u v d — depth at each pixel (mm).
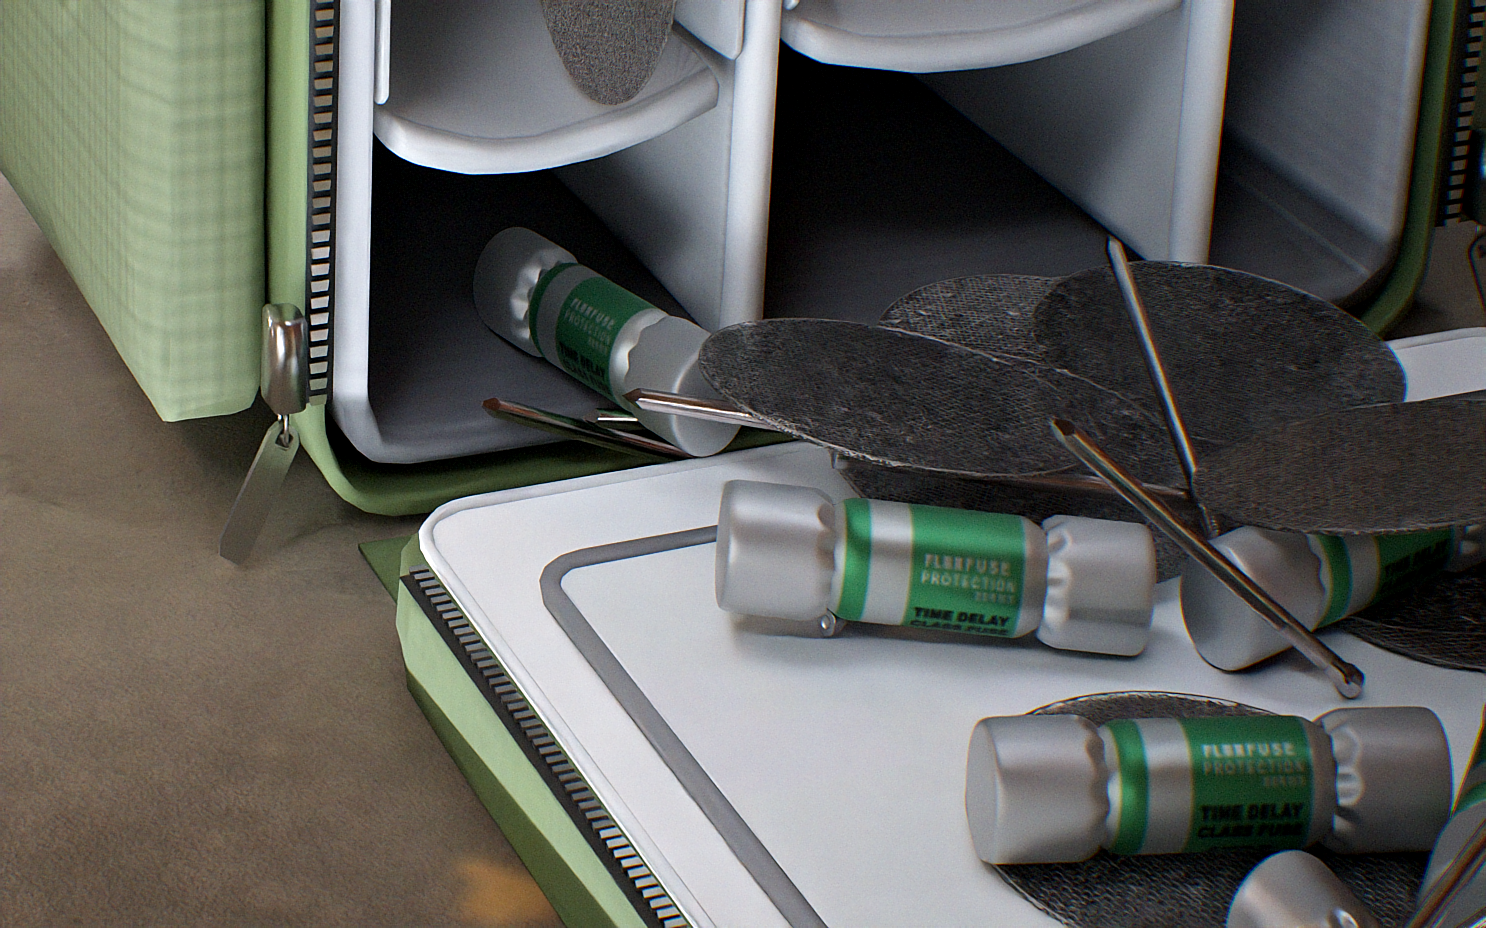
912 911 386
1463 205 544
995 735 387
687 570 449
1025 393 473
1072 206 567
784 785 407
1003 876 392
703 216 510
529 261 505
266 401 475
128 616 472
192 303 479
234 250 479
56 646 465
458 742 440
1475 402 465
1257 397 491
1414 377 508
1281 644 429
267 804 434
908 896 388
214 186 475
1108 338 503
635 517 464
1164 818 387
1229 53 578
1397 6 535
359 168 474
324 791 437
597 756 413
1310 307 542
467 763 437
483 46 514
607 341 485
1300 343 518
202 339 482
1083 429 474
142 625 470
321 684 459
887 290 537
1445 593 449
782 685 426
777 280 539
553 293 498
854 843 397
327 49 462
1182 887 389
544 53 510
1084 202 556
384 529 495
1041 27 511
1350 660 435
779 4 491
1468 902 372
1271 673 432
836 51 497
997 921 384
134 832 428
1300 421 470
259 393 530
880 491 453
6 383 530
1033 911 386
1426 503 429
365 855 425
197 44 468
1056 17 513
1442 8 536
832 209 563
